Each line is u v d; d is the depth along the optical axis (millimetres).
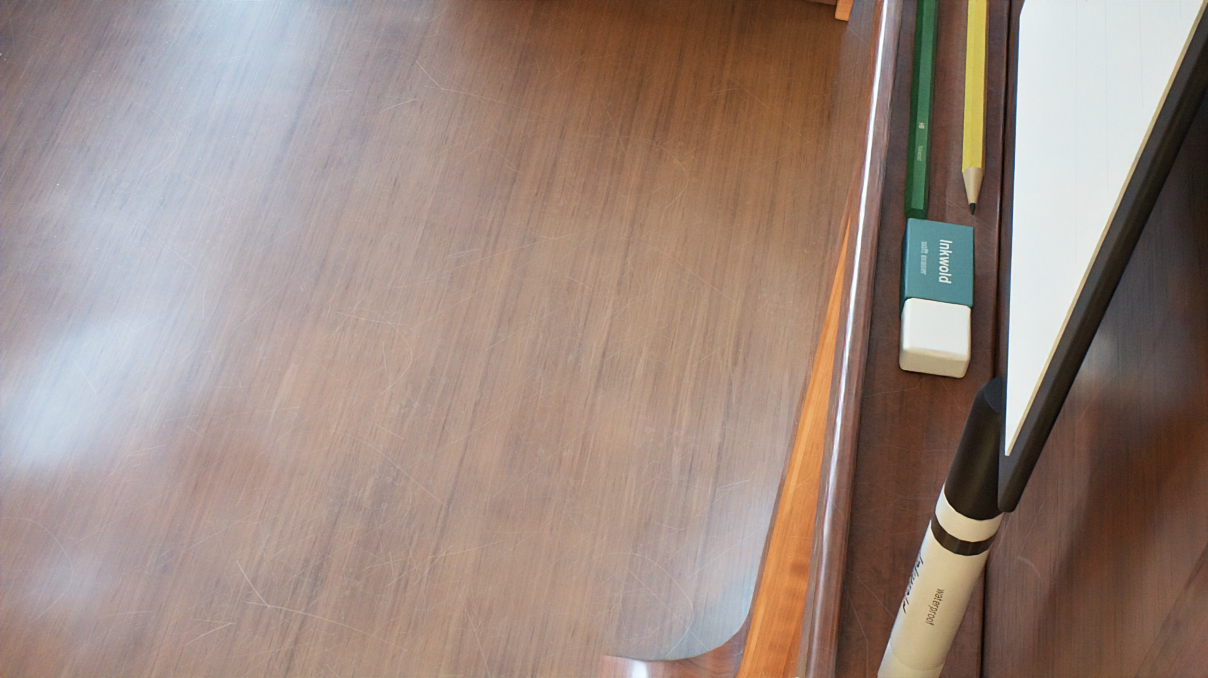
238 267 1670
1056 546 455
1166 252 395
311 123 1795
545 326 1652
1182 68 317
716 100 1859
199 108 1797
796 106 1862
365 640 1434
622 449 1571
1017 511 516
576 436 1576
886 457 571
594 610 1467
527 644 1443
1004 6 716
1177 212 391
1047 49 447
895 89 680
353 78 1840
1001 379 429
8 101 1784
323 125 1795
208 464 1529
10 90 1794
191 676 1403
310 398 1581
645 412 1598
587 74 1870
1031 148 442
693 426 1592
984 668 525
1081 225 370
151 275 1656
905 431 578
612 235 1729
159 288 1647
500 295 1672
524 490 1536
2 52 1827
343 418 1570
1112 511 403
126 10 1880
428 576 1476
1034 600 471
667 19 1933
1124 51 361
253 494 1514
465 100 1832
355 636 1436
